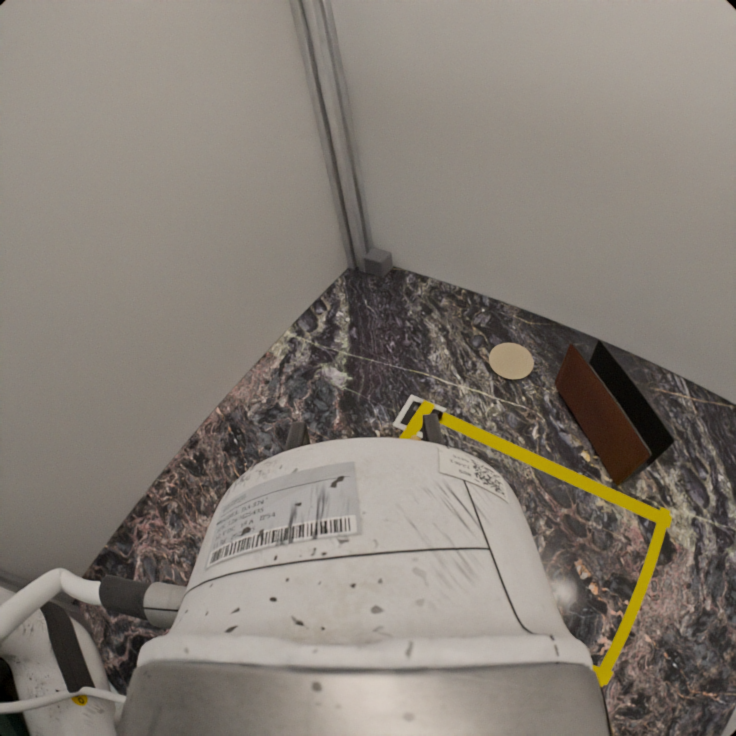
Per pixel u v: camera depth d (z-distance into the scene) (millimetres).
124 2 188
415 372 561
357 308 659
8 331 259
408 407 527
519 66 319
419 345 590
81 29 174
